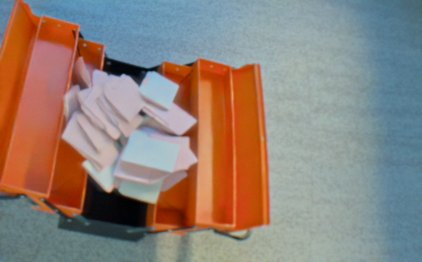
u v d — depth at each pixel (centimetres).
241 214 90.2
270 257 93.3
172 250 96.3
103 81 106.0
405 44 137.9
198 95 106.3
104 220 99.3
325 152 112.3
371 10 149.3
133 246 97.3
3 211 103.1
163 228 89.0
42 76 103.9
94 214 99.8
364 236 93.8
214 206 92.8
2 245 97.0
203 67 116.0
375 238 92.8
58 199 90.6
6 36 99.5
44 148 92.9
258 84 108.9
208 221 90.1
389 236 92.5
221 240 97.5
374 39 139.8
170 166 90.5
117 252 96.4
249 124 103.8
